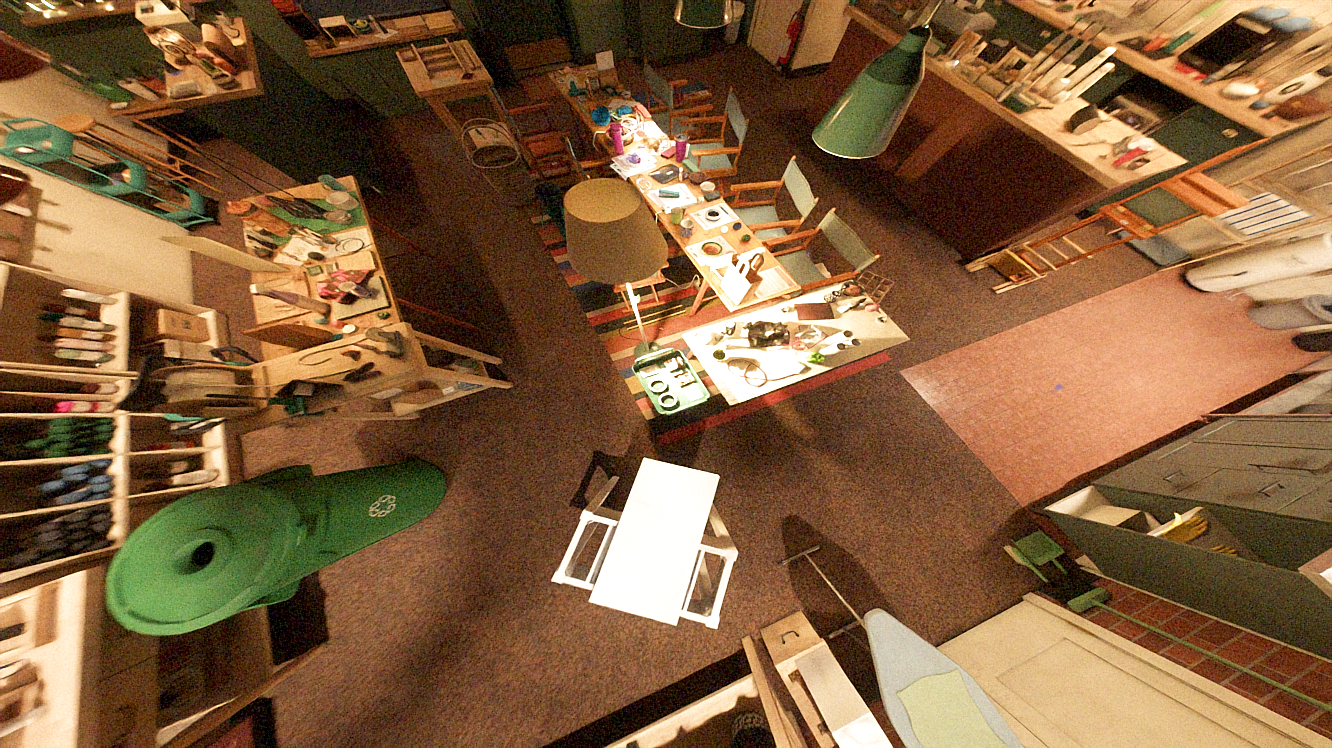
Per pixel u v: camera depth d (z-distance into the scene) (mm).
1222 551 1383
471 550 1767
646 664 1592
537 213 2690
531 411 2061
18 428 1410
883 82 686
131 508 1594
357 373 1255
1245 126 1912
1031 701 1288
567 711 1523
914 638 963
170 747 1106
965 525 1843
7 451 1320
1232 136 1961
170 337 1975
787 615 1674
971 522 1849
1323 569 1032
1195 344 2299
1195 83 1988
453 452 1960
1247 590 1201
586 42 3321
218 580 1015
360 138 2876
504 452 1964
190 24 1949
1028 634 1530
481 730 1495
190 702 1338
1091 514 1740
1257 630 1238
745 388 1391
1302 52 1841
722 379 1407
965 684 925
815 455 1979
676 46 3332
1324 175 2008
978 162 2176
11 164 1878
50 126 1960
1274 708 1045
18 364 1398
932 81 2162
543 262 2502
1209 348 2288
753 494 1891
